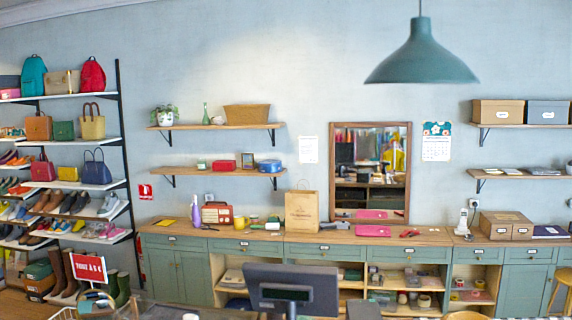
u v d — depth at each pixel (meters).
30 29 3.276
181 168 3.116
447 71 1.046
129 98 3.188
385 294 2.882
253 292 1.462
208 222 3.038
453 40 2.604
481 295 2.642
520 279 2.469
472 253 2.506
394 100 2.767
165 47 3.039
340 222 2.900
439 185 2.813
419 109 2.742
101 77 3.012
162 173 3.008
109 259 3.553
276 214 2.985
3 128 3.396
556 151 2.588
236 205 3.170
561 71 2.480
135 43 3.085
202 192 3.211
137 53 3.098
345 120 2.865
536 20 2.454
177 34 2.999
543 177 2.441
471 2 2.528
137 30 3.061
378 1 2.658
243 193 3.137
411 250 2.581
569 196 2.622
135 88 3.160
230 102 3.016
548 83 2.516
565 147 2.568
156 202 3.320
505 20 2.502
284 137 2.982
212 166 2.954
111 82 3.196
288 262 2.851
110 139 3.104
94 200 3.398
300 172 3.009
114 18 3.083
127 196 3.372
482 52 2.577
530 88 2.551
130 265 3.512
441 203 2.834
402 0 2.623
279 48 2.862
